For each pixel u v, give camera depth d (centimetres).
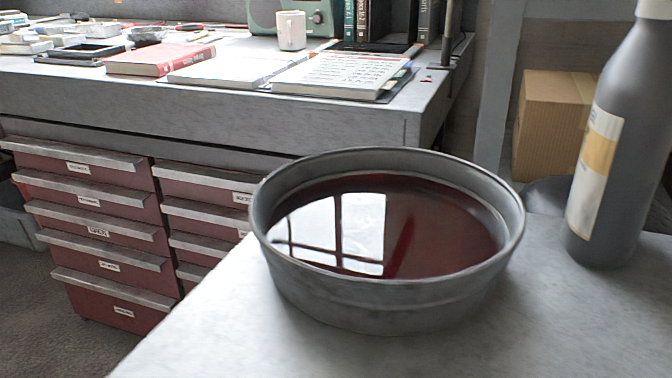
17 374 141.1
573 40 141.1
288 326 35.5
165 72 103.1
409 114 78.7
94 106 106.0
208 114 94.8
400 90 89.3
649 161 35.8
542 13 53.9
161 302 130.9
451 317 33.7
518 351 32.9
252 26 148.6
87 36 153.0
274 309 37.2
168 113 98.7
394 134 81.5
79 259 141.0
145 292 134.9
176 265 126.8
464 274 30.6
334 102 83.2
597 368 31.5
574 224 41.5
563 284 39.3
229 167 102.1
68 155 115.1
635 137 34.9
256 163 98.7
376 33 135.1
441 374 31.2
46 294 174.3
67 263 144.5
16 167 280.1
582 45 140.8
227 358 32.8
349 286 31.2
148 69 102.2
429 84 92.8
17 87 112.9
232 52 117.1
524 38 145.8
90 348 149.9
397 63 100.1
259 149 94.1
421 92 87.8
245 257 43.6
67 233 137.0
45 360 145.8
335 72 93.7
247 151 98.7
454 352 32.9
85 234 133.8
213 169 103.8
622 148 35.7
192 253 119.8
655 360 32.0
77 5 202.8
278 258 33.3
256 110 90.0
